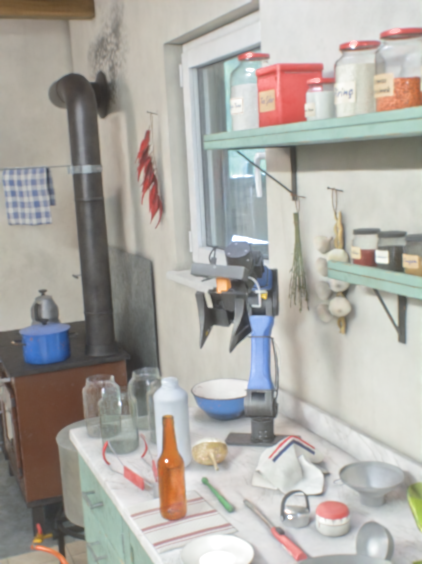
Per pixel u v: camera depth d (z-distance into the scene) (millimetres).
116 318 3813
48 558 3095
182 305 2928
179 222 2911
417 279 1359
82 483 2147
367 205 1696
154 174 2964
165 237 3019
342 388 1892
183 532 1512
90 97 3094
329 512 1466
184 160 2881
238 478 1759
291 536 1479
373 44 1432
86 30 3762
